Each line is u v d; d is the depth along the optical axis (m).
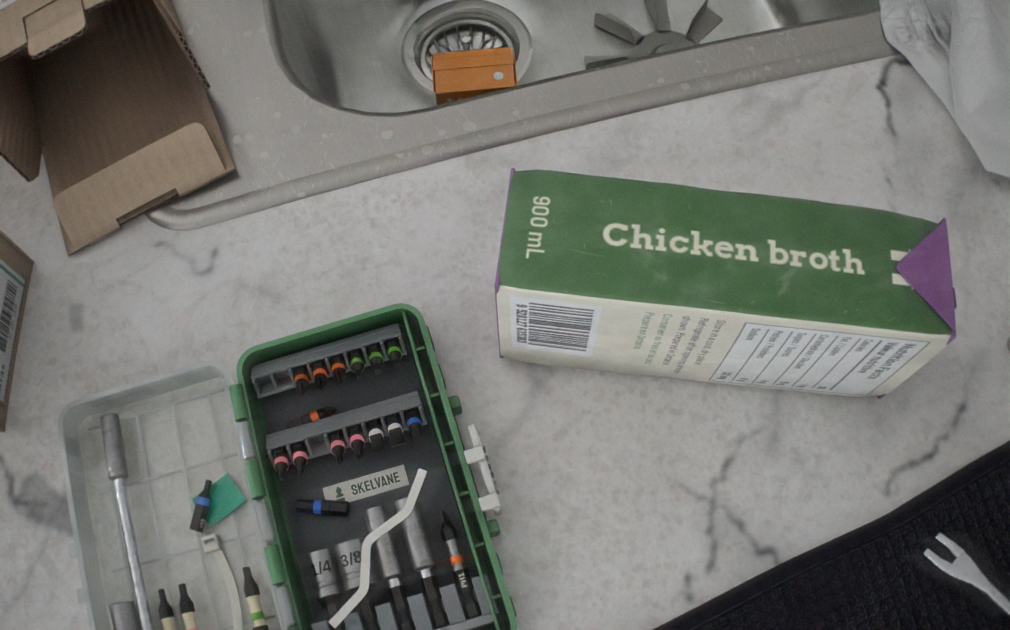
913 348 0.350
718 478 0.406
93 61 0.504
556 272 0.349
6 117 0.440
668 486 0.405
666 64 0.496
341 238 0.459
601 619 0.383
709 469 0.408
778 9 0.744
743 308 0.342
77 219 0.452
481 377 0.428
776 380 0.404
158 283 0.451
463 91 0.607
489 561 0.388
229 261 0.455
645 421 0.418
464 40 0.742
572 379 0.427
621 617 0.383
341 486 0.405
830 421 0.415
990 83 0.475
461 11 0.776
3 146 0.433
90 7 0.416
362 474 0.407
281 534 0.385
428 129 0.481
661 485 0.406
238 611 0.382
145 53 0.503
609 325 0.367
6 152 0.435
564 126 0.480
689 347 0.377
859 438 0.411
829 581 0.379
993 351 0.427
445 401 0.402
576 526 0.399
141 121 0.484
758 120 0.483
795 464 0.408
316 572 0.377
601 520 0.400
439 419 0.418
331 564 0.380
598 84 0.491
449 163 0.475
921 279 0.344
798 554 0.391
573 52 0.747
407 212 0.464
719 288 0.345
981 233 0.453
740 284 0.345
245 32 0.512
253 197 0.466
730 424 0.416
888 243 0.352
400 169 0.472
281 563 0.373
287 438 0.403
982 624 0.368
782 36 0.504
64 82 0.501
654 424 0.417
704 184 0.467
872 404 0.418
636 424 0.417
